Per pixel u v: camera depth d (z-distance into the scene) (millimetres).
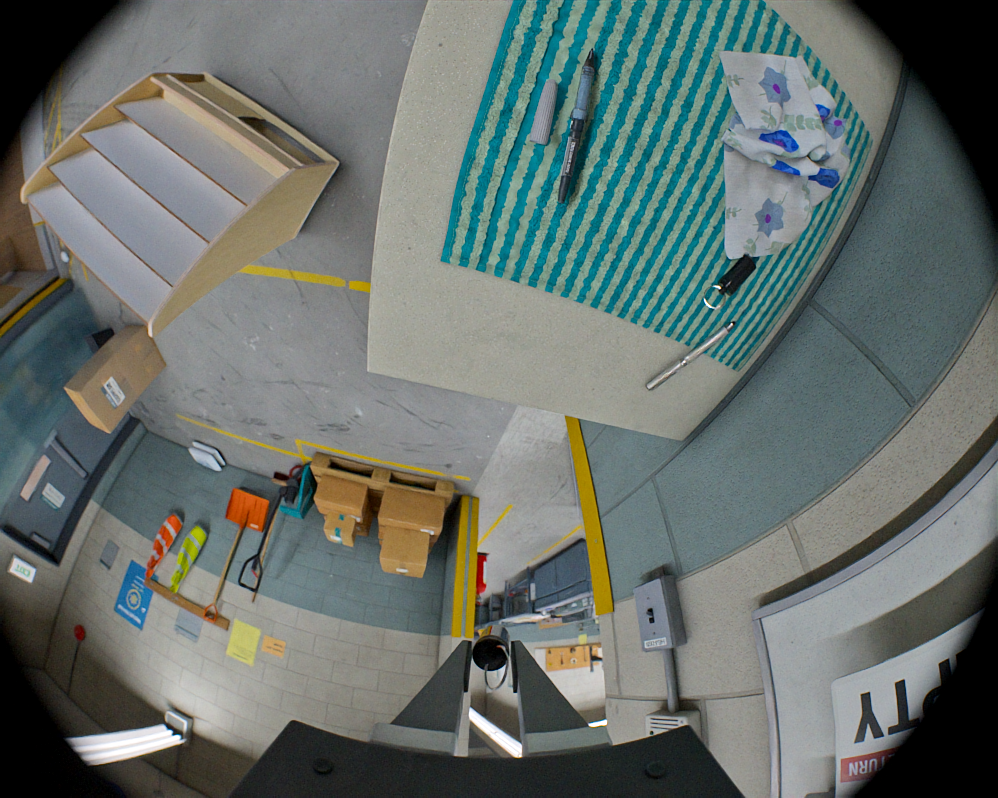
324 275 1233
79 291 974
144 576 1389
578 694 3862
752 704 150
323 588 2163
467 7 101
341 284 1271
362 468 2337
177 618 1342
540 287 271
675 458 459
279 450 2286
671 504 439
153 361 1451
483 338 318
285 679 1459
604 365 337
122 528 1517
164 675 908
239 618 1653
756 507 280
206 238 520
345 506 2089
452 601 2010
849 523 149
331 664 1708
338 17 441
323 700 1453
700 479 392
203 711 892
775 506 252
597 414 396
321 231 1084
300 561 2254
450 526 2951
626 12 89
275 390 1770
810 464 218
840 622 107
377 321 305
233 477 2526
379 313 298
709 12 66
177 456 2355
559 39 117
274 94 623
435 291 281
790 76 76
